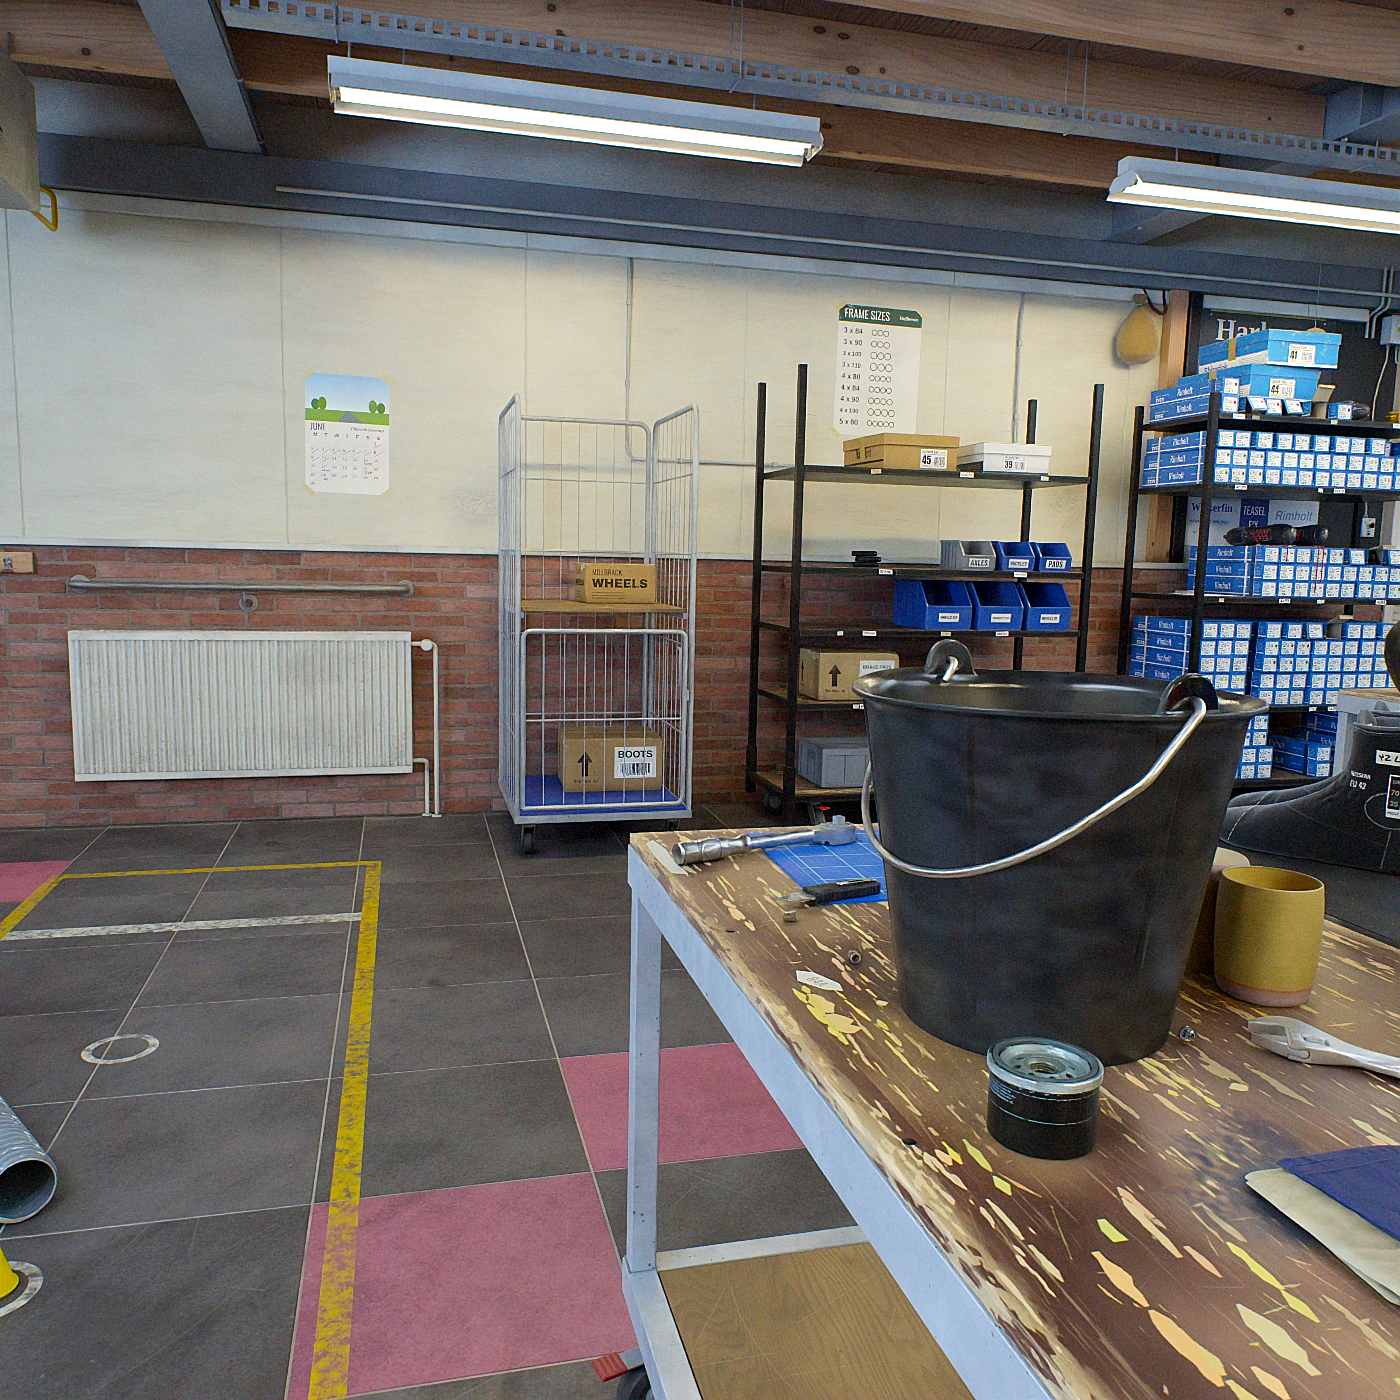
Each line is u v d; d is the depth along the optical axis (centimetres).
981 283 545.5
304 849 439.5
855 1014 92.6
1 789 458.9
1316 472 514.2
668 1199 207.3
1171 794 78.3
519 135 489.4
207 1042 268.0
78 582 440.6
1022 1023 83.3
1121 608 559.9
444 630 494.1
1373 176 509.2
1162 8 345.7
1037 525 574.3
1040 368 563.4
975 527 566.0
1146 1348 54.0
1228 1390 51.3
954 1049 86.4
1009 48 397.7
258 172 458.1
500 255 493.3
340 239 476.7
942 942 85.5
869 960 105.0
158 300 462.8
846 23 382.5
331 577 479.7
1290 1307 57.2
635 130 373.1
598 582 463.8
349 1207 202.5
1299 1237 63.1
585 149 496.9
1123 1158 71.1
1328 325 599.5
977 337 553.0
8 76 354.7
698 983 115.3
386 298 484.2
